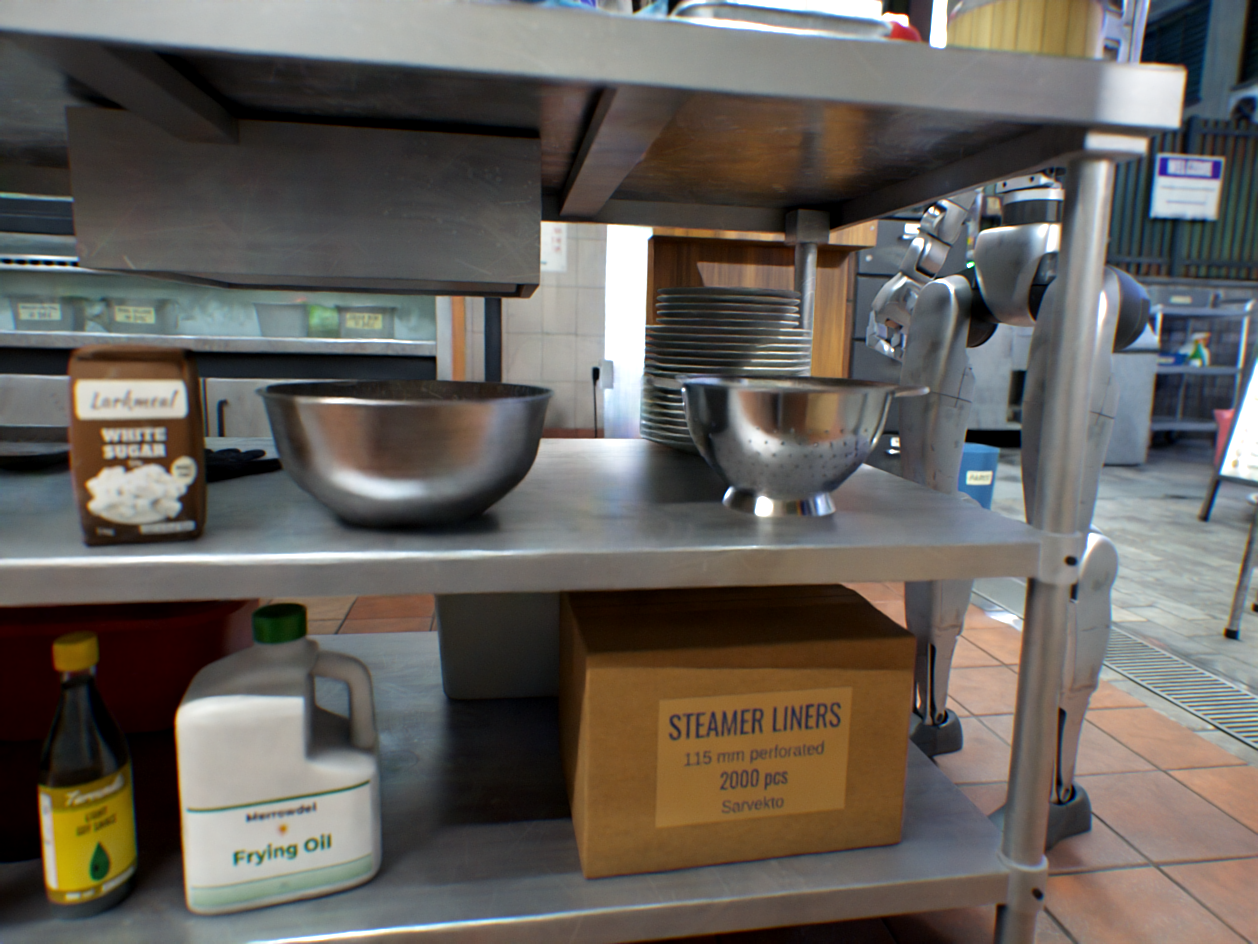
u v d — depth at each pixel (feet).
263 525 2.355
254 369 7.313
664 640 2.499
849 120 2.708
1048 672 2.478
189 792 2.226
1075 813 3.596
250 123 2.817
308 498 2.742
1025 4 2.168
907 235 8.313
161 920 2.274
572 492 2.975
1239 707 4.974
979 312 3.819
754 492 2.679
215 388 7.152
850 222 4.268
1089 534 3.419
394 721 3.463
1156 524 10.106
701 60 1.949
